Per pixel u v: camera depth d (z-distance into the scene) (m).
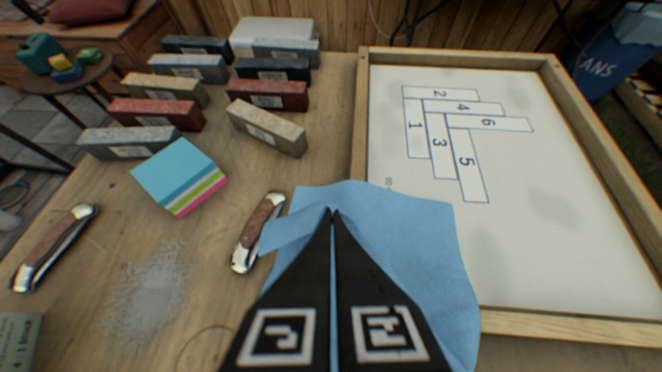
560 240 0.260
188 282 0.252
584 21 1.551
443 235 0.248
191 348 0.222
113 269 0.260
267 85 0.360
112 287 0.249
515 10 1.533
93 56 1.125
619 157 0.292
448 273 0.220
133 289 0.249
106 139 0.306
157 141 0.305
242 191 0.310
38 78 1.092
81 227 0.277
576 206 0.281
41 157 1.439
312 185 0.314
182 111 0.332
